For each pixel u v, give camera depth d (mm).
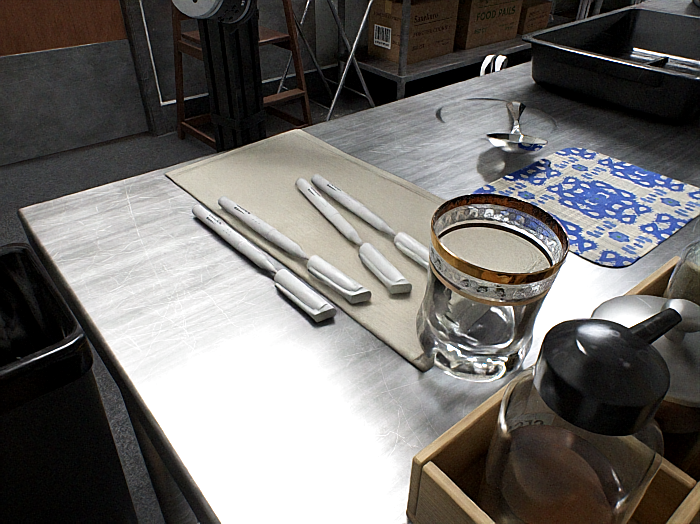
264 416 317
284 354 357
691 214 507
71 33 2341
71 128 2510
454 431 253
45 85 2366
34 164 2469
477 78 830
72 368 720
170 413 318
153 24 2488
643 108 697
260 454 297
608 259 447
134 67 2562
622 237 474
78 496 848
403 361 354
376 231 476
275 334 372
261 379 340
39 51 2296
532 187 547
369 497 278
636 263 445
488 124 683
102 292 407
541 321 387
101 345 367
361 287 395
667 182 558
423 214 499
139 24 2446
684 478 237
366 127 671
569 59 733
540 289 289
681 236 479
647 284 345
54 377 710
